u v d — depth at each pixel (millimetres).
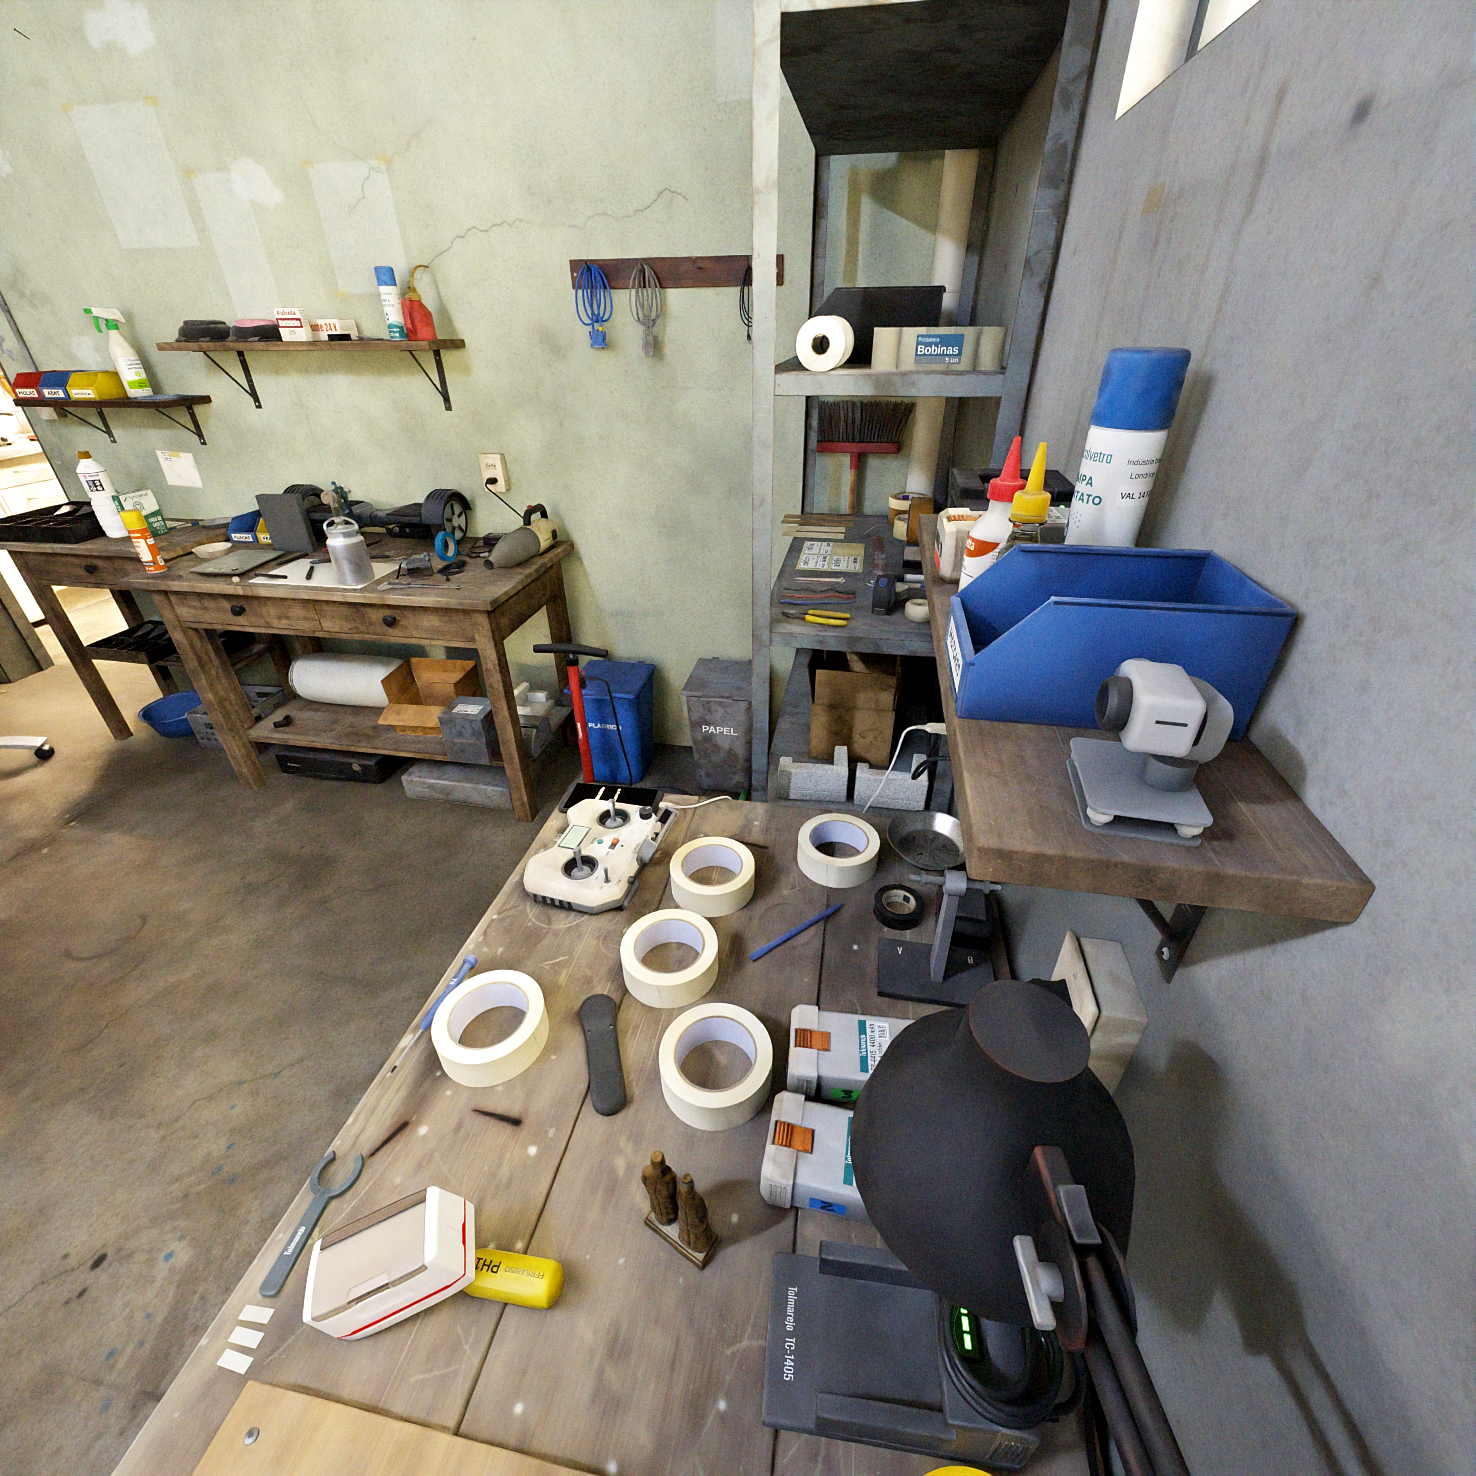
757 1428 468
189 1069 1551
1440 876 250
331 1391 486
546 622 2525
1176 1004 430
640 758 2435
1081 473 494
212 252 2073
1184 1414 382
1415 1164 250
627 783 2480
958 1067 320
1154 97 605
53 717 2943
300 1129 1433
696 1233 535
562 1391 485
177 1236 1268
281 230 2006
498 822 2299
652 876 930
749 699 2188
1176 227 533
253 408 2305
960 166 1576
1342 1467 271
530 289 1966
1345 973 292
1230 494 419
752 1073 646
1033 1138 303
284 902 1993
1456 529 256
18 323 2302
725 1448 460
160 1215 1298
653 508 2231
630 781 2293
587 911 860
